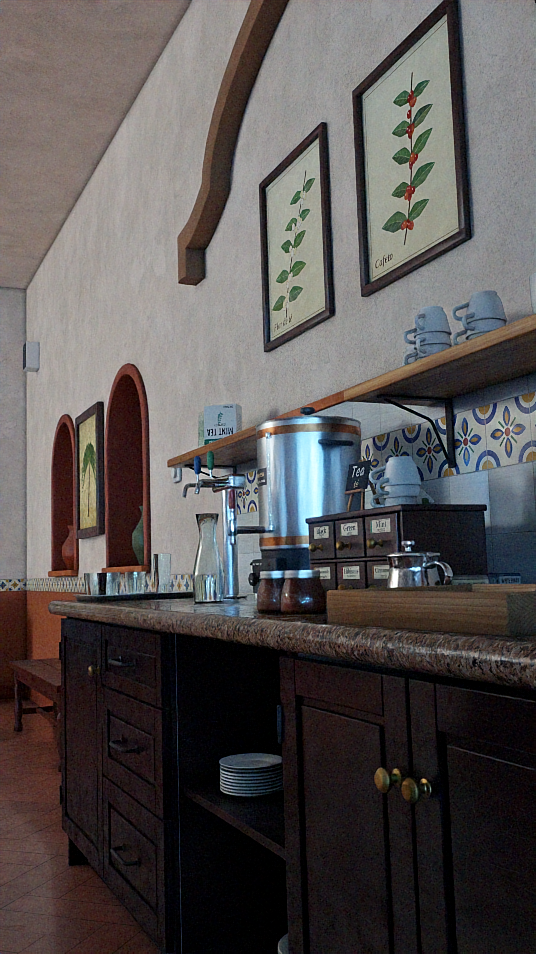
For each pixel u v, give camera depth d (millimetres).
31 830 3535
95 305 5562
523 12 1975
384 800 1231
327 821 1372
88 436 5576
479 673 986
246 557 3299
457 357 1755
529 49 1955
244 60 3260
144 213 4624
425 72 2313
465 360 1770
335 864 1347
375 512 1804
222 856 2125
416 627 1172
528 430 1918
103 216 5416
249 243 3356
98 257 5513
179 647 2138
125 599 2963
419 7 2348
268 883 2166
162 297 4320
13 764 4801
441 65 2249
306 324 2872
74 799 2944
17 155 5413
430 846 1122
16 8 4017
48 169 5612
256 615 1671
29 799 4031
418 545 1734
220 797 1987
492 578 1810
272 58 3196
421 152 2323
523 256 1961
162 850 2092
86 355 5761
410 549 1600
